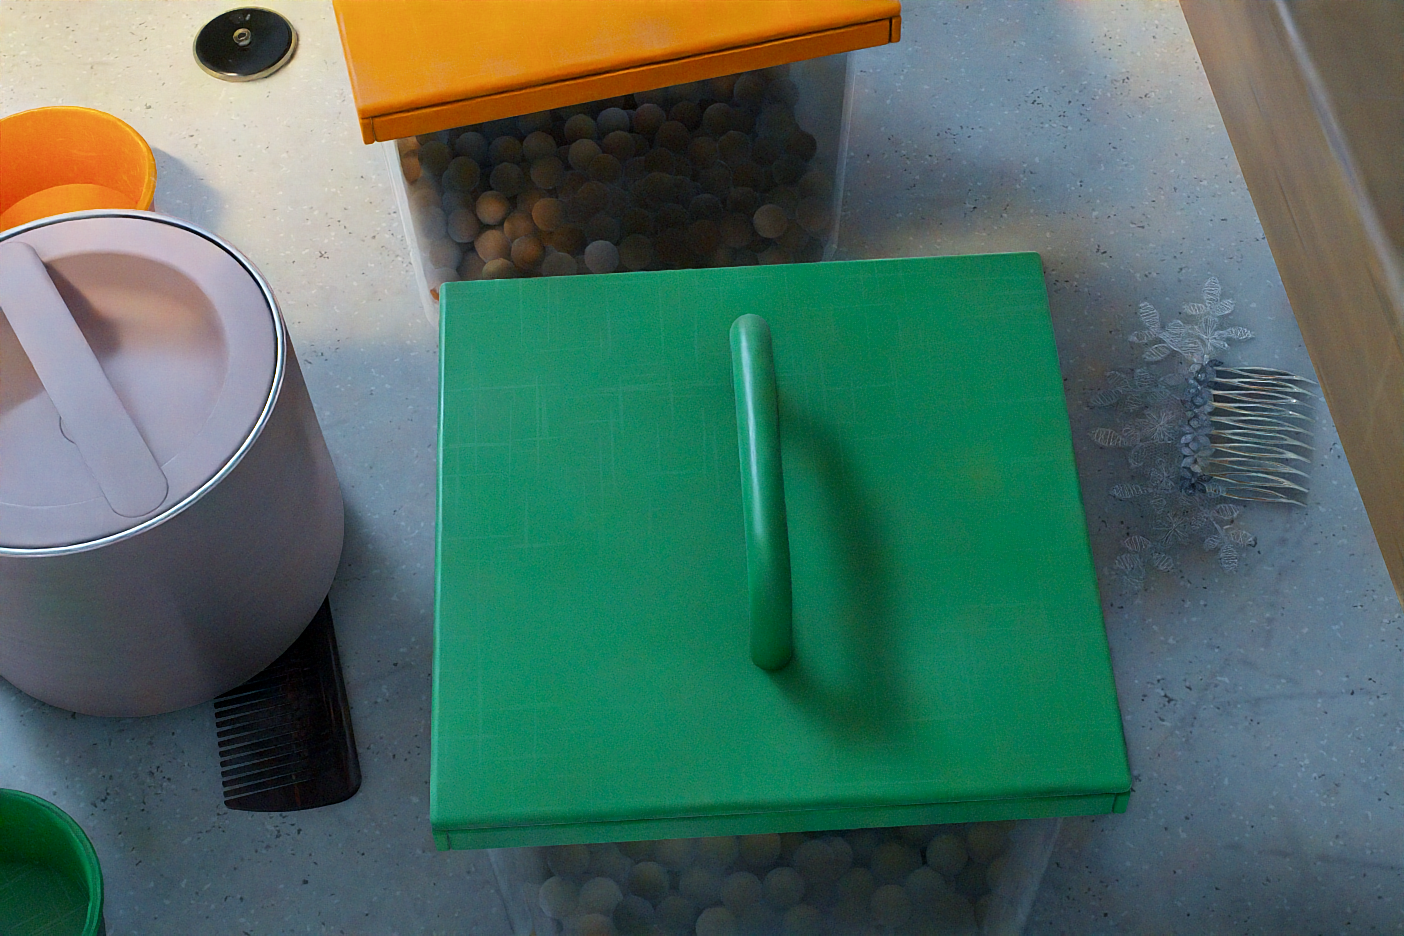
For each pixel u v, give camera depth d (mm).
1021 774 532
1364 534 723
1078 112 828
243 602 662
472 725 542
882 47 849
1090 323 773
